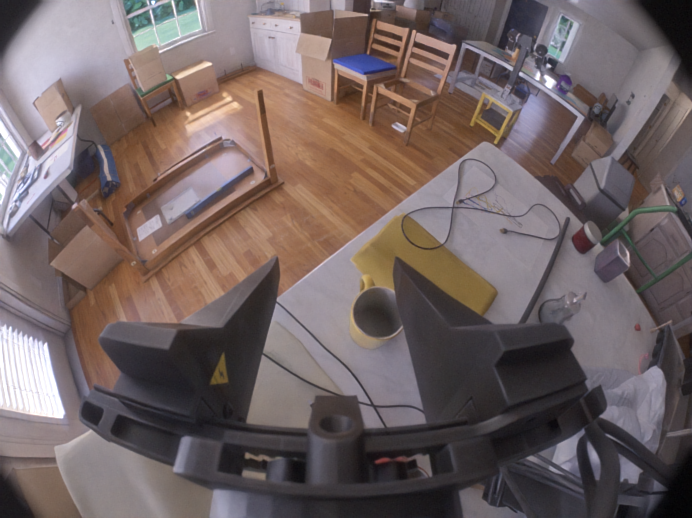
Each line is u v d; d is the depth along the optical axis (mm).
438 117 2420
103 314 1317
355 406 52
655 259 1204
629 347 436
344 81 2333
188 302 1409
